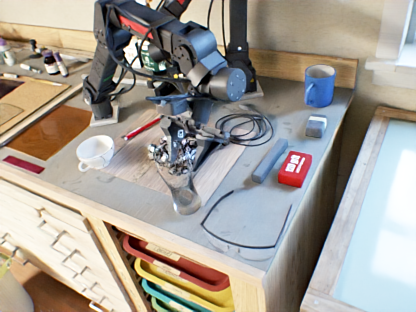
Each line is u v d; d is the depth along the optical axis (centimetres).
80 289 155.1
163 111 67.5
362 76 108.0
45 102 128.6
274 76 120.2
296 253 98.5
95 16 79.3
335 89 110.2
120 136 106.5
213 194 83.8
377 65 99.8
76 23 158.2
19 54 170.1
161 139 96.9
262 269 67.5
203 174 89.0
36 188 97.4
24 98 133.3
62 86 136.5
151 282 119.8
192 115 72.3
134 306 135.2
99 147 99.4
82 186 92.4
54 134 112.9
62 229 115.9
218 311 96.6
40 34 171.6
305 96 99.1
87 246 113.5
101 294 141.9
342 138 125.0
